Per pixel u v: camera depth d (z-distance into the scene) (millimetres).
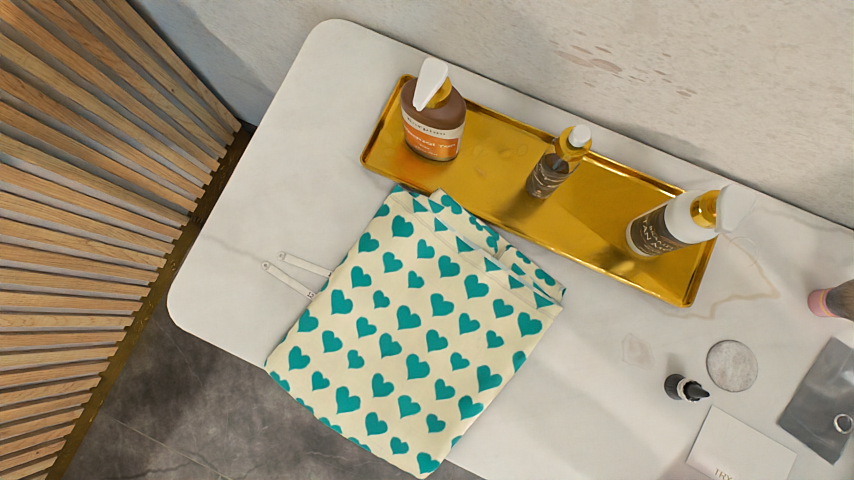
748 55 419
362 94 614
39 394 1130
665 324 559
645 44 460
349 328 553
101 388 1382
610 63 506
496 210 582
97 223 1070
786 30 381
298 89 616
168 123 1175
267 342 562
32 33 764
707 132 543
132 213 1164
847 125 445
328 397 538
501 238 574
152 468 1390
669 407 543
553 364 553
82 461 1396
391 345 553
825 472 529
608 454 536
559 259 574
